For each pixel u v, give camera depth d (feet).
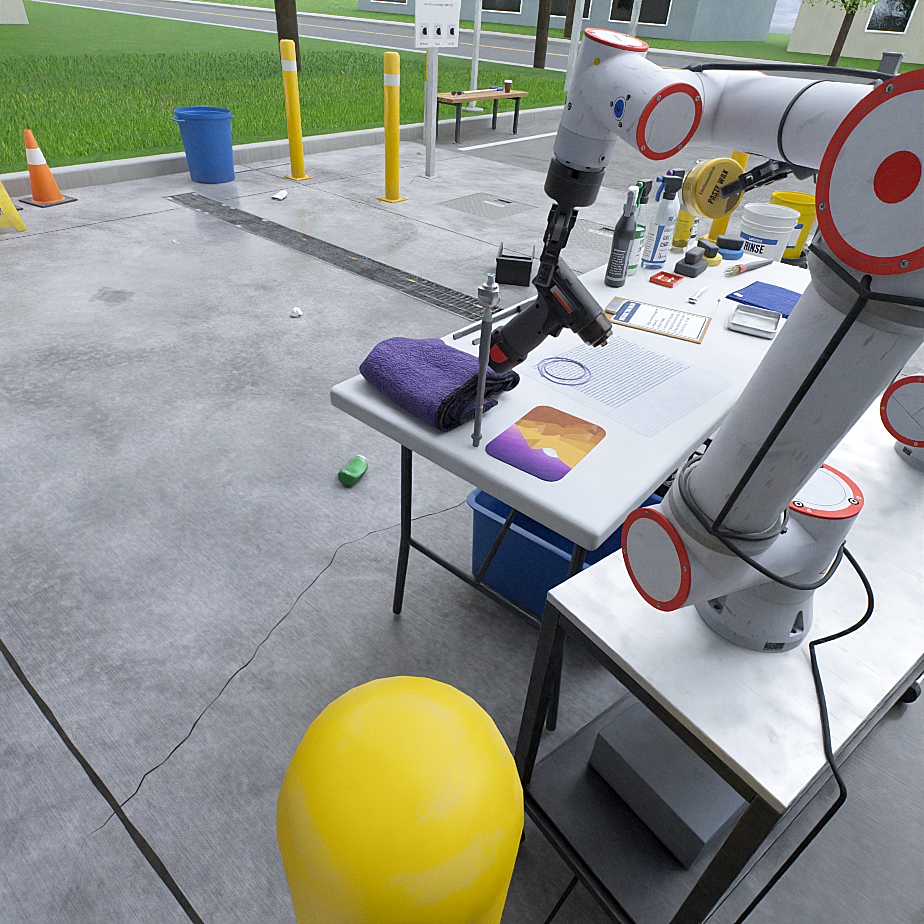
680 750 3.645
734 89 2.293
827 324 1.546
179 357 9.240
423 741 0.909
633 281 5.854
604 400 4.066
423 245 13.942
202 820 4.187
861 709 2.429
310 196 16.641
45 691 4.870
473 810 0.861
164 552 6.109
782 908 3.960
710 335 4.974
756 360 4.660
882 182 1.317
